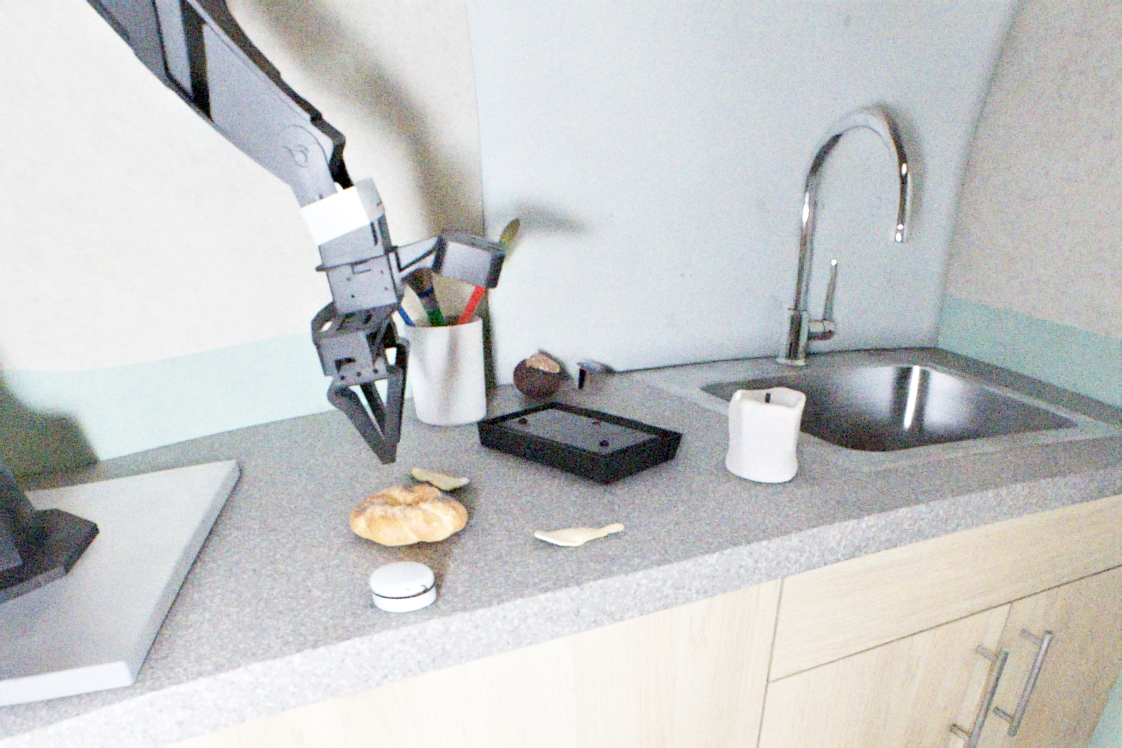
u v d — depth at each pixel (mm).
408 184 840
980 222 1213
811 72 984
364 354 474
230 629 508
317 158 425
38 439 792
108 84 705
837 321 1250
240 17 720
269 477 748
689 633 704
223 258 789
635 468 750
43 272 732
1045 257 1139
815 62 981
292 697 498
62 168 712
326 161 427
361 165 804
